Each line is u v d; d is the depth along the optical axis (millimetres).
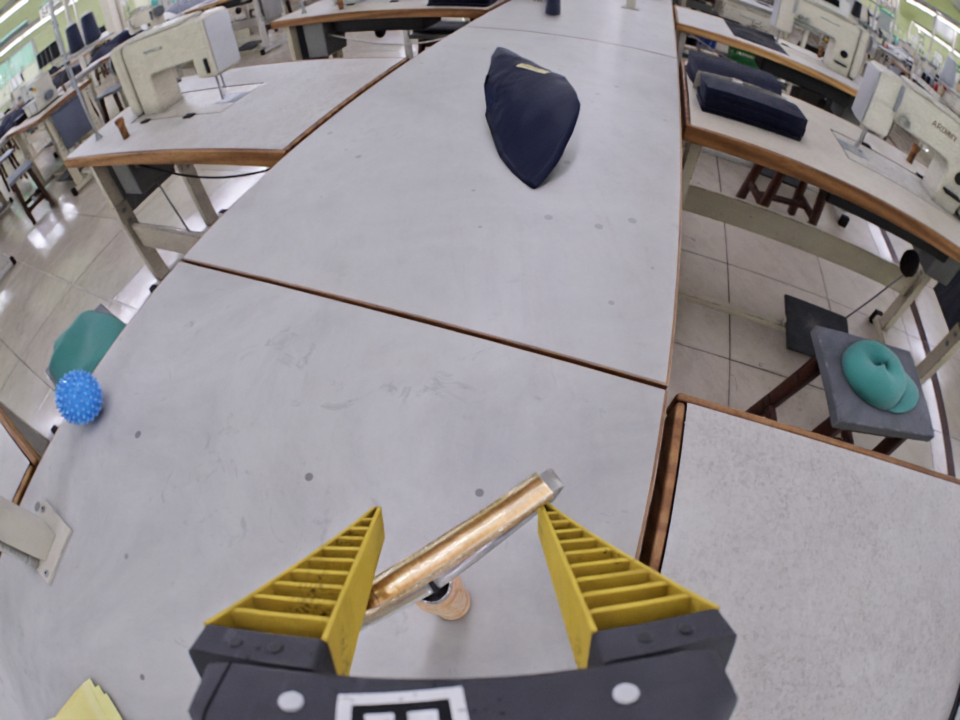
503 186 638
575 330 484
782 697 260
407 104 825
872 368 741
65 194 2339
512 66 732
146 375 461
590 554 151
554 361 461
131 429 419
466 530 183
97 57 2565
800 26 2017
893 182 753
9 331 1547
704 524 360
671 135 752
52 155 3041
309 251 568
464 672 300
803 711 247
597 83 894
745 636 299
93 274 1720
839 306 1499
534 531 365
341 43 1861
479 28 1188
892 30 3981
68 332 823
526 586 339
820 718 238
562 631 317
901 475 363
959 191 661
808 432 404
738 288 1541
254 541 357
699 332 1423
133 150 859
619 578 134
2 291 1759
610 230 579
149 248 1439
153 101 966
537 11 1359
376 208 615
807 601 307
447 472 397
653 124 776
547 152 639
